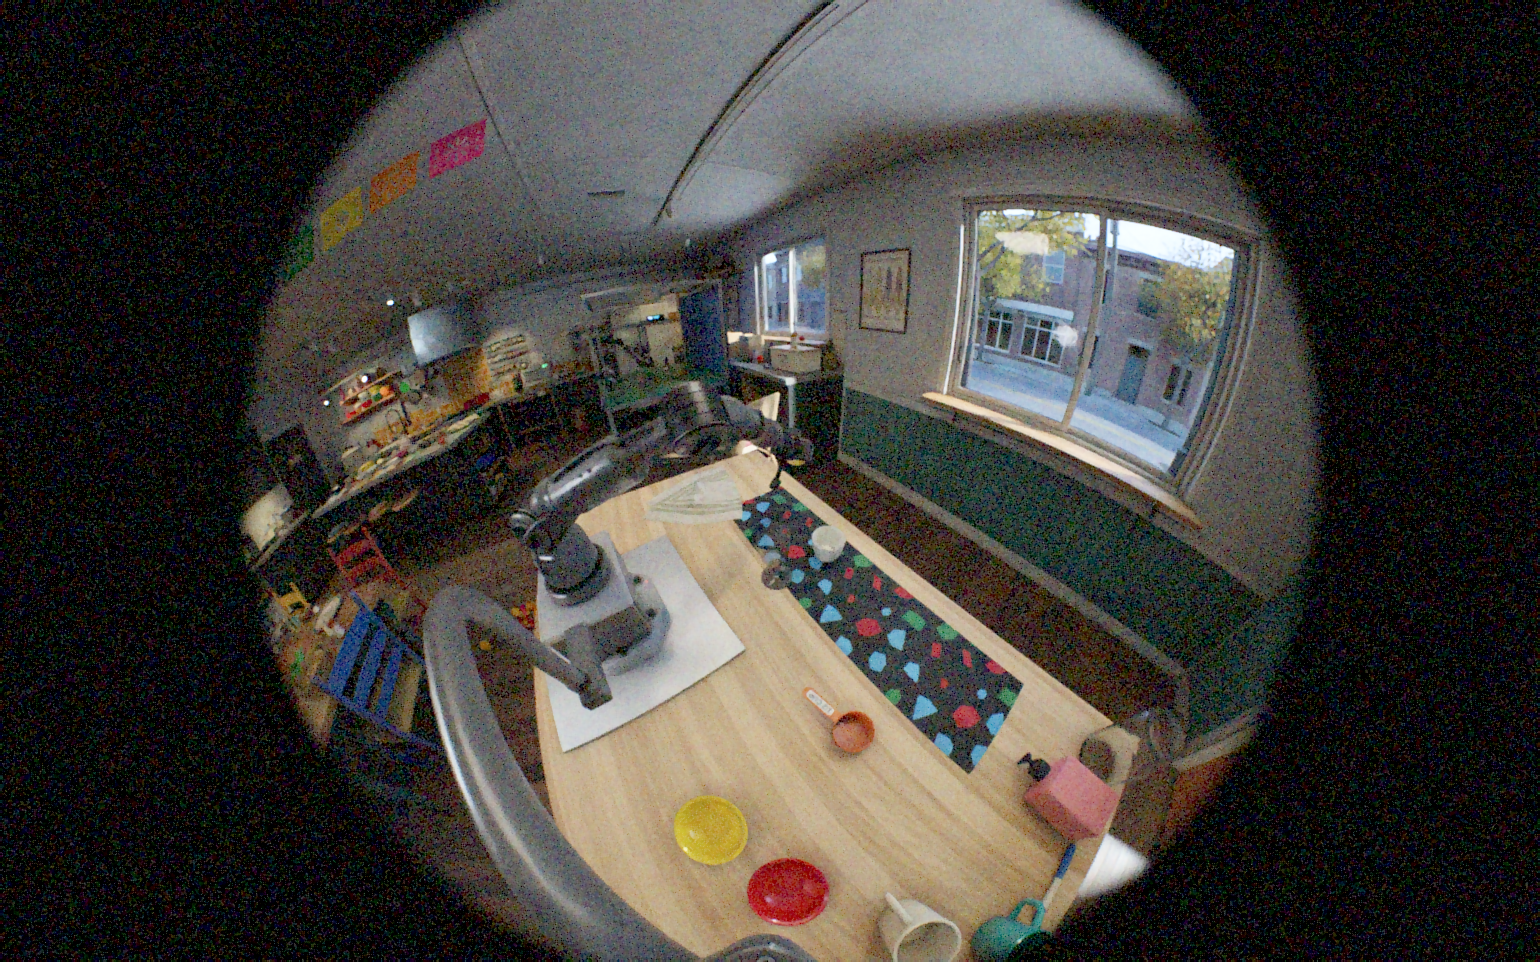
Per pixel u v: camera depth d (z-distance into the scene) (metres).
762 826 0.186
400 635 0.412
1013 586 1.305
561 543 0.327
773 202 1.989
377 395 1.406
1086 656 0.761
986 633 0.425
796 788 0.239
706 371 3.082
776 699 0.372
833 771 0.259
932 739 0.277
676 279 4.115
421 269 0.813
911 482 2.081
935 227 1.198
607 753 0.251
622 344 2.479
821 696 0.347
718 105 0.655
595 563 0.373
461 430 1.620
